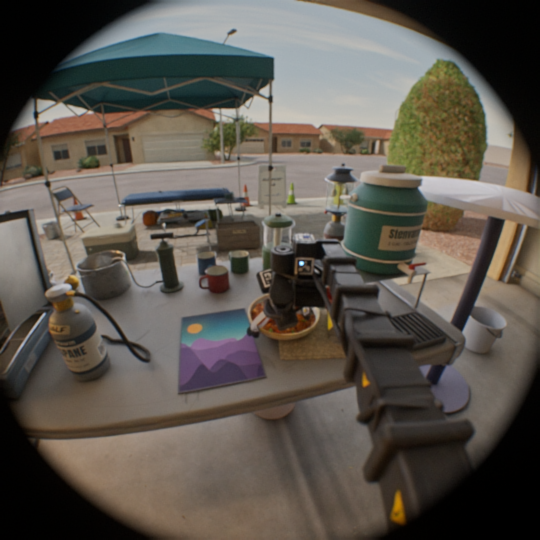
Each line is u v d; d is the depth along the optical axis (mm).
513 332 1750
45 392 530
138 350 677
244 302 890
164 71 2096
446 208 3723
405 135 3645
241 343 703
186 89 3892
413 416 148
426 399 159
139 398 542
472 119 3048
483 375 1418
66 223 4603
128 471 987
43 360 621
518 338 1681
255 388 575
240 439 1154
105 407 514
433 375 1358
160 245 890
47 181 2230
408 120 3559
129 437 1133
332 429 1193
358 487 944
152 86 3671
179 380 588
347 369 224
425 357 655
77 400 523
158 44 2560
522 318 1896
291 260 427
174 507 873
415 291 2345
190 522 826
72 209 3558
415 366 185
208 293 944
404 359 192
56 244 3557
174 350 681
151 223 4255
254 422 1234
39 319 654
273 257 428
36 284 658
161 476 983
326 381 591
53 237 3755
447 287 2403
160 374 606
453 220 3863
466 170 3309
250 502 908
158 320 798
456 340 683
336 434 1168
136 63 2007
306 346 690
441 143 3277
